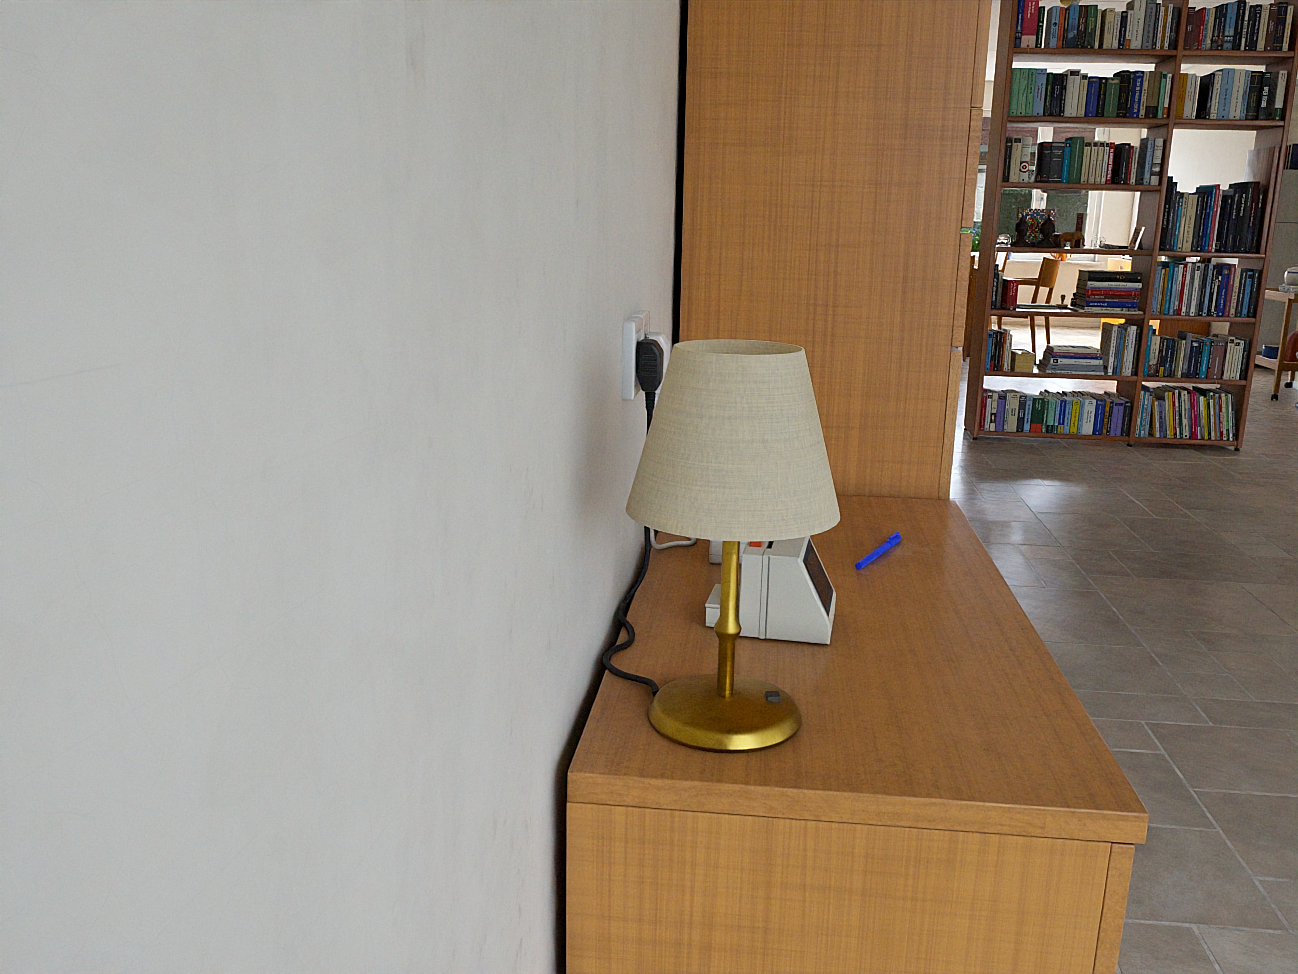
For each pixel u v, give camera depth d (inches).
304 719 14.72
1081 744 35.04
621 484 46.12
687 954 33.75
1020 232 226.20
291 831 14.46
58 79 9.07
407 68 17.54
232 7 11.89
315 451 14.68
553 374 30.58
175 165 10.92
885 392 64.85
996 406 234.21
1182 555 157.62
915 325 63.73
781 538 31.66
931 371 64.26
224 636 12.40
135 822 10.75
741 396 31.51
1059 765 33.67
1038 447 230.60
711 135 62.49
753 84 61.57
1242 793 91.96
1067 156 220.91
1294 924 74.66
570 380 33.23
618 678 39.36
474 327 22.25
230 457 12.35
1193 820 87.60
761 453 31.54
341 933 16.42
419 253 18.59
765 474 31.56
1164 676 115.43
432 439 19.81
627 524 48.79
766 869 32.74
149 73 10.39
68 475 9.47
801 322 64.43
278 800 14.02
